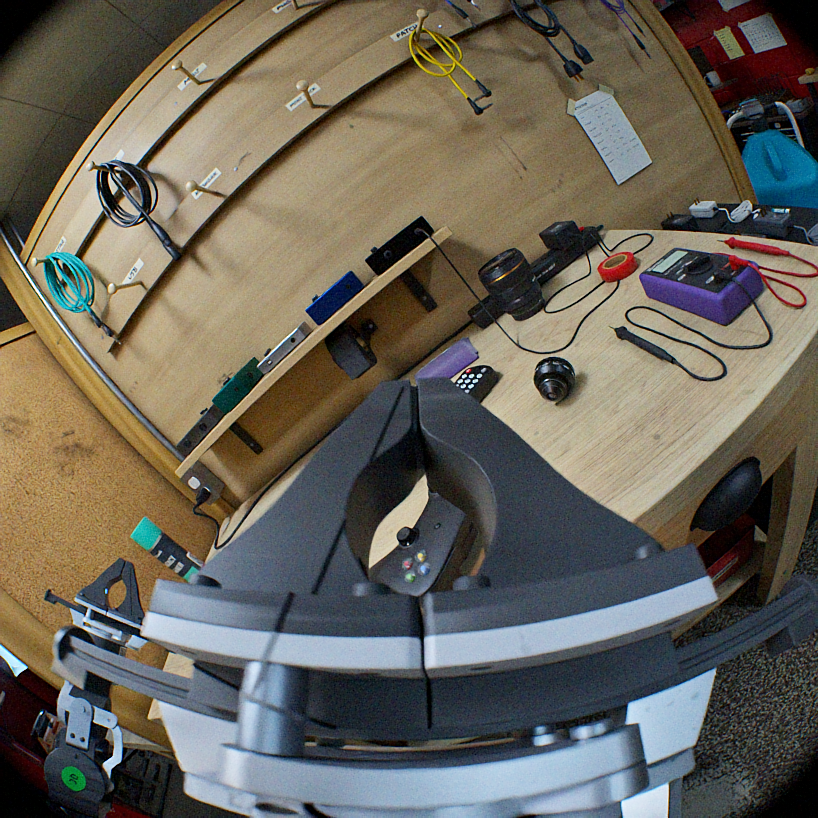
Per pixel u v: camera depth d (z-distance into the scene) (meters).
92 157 0.498
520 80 0.548
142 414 0.775
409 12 0.464
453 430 0.082
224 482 0.875
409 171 0.627
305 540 0.061
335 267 0.695
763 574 0.492
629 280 0.445
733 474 0.246
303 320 0.732
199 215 0.595
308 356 0.765
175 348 0.721
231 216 0.625
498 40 0.503
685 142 0.600
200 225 0.604
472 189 0.651
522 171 0.639
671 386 0.273
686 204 0.673
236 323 0.718
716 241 0.352
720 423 0.212
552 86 0.554
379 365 0.788
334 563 0.057
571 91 0.558
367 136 0.589
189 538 0.806
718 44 0.950
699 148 0.604
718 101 1.356
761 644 0.465
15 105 0.275
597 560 0.052
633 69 0.520
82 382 0.711
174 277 0.657
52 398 0.622
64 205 0.528
